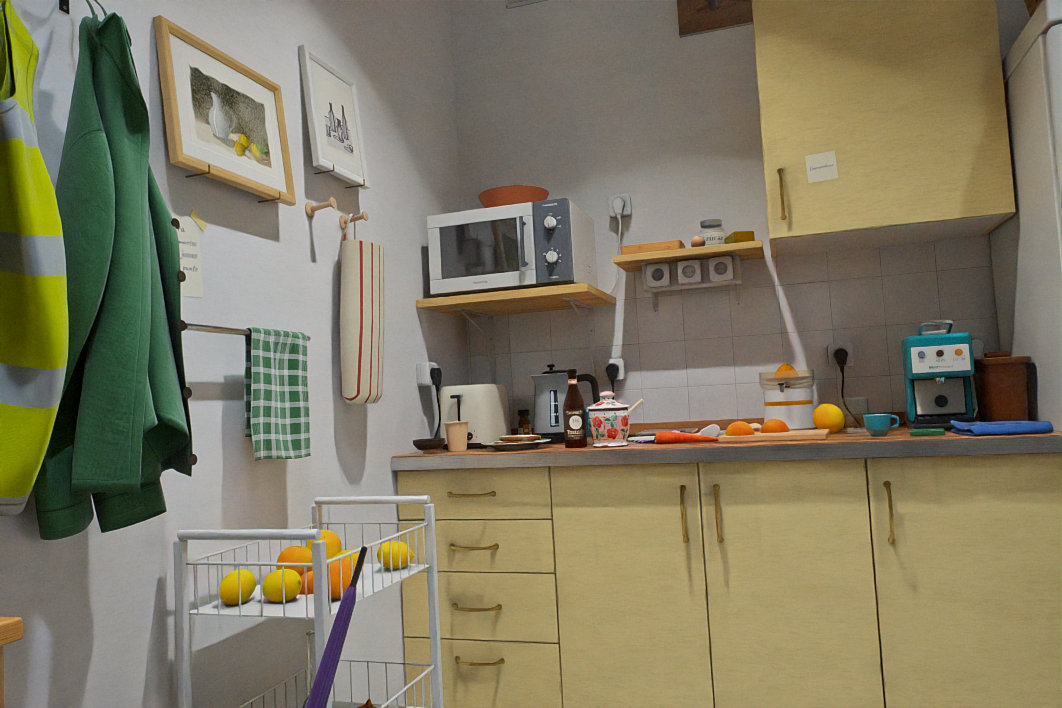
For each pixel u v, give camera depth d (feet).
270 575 4.648
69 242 3.687
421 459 7.047
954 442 5.751
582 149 8.774
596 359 8.611
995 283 7.387
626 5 8.689
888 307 7.736
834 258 7.907
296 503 5.761
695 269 7.812
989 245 7.500
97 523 4.107
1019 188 6.463
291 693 5.548
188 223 4.897
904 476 5.922
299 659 5.663
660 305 8.422
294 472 5.764
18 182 3.189
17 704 3.622
